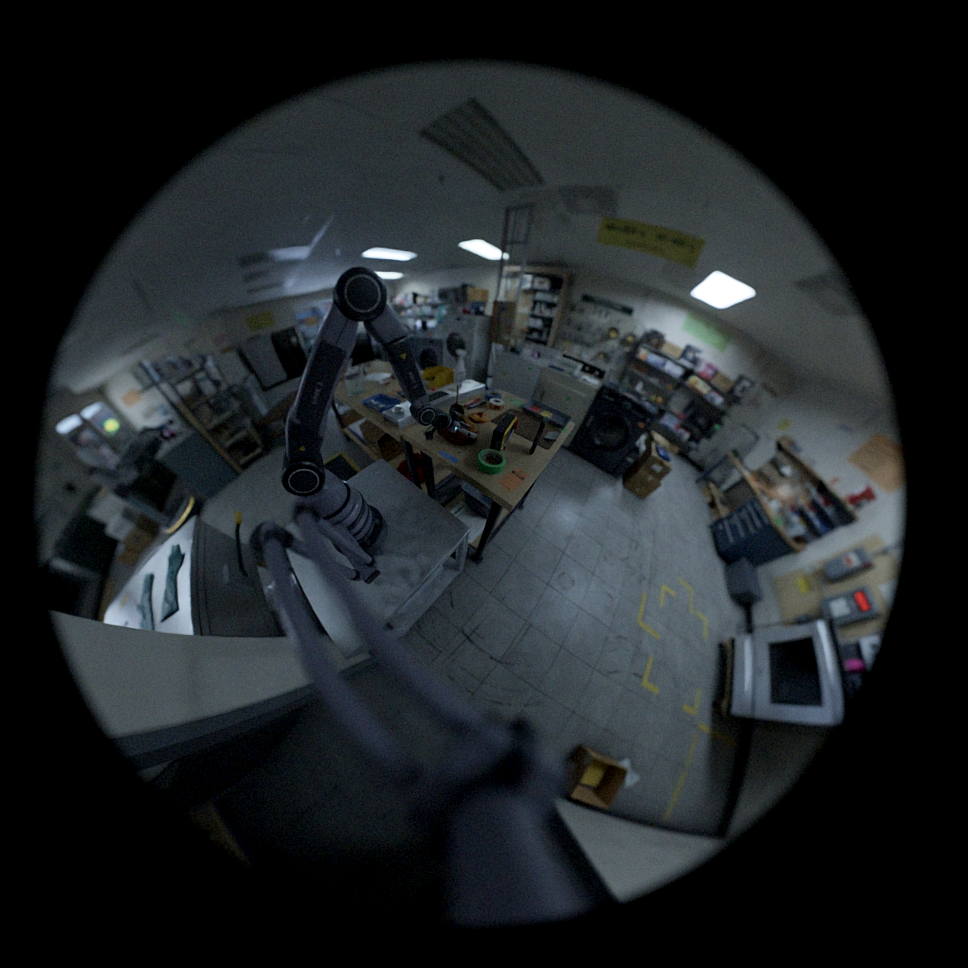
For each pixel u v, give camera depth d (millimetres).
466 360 2400
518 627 1011
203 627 188
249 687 160
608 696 673
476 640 954
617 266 1380
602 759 357
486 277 3172
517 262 2446
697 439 2357
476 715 54
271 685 212
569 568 1276
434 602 1086
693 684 553
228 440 1367
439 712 53
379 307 188
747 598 762
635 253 894
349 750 428
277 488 1522
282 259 1061
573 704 676
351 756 406
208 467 1165
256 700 150
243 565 470
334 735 465
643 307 1823
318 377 210
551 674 813
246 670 185
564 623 1020
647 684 666
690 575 1177
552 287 2570
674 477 2246
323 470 315
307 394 214
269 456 1842
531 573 1248
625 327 2290
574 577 1230
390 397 981
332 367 214
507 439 665
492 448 646
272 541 118
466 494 1237
